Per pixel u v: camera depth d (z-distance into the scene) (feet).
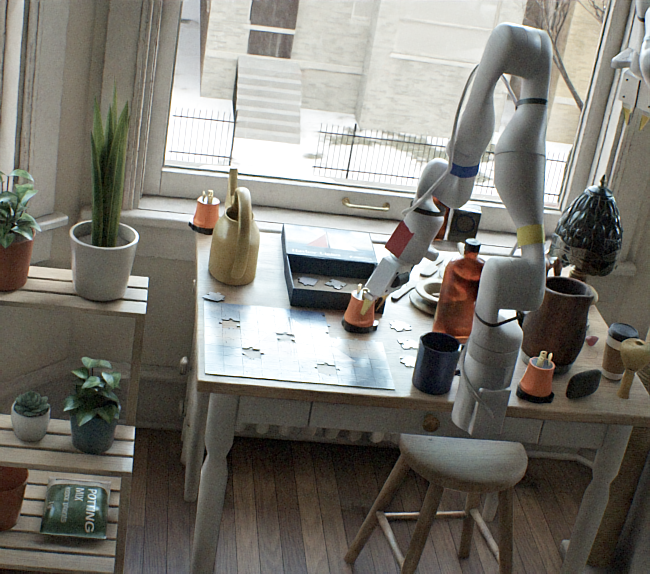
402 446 8.758
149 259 10.358
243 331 7.880
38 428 8.290
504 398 7.120
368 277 8.875
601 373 7.784
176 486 10.337
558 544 10.406
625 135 10.163
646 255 10.706
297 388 7.362
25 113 9.140
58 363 10.609
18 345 10.152
